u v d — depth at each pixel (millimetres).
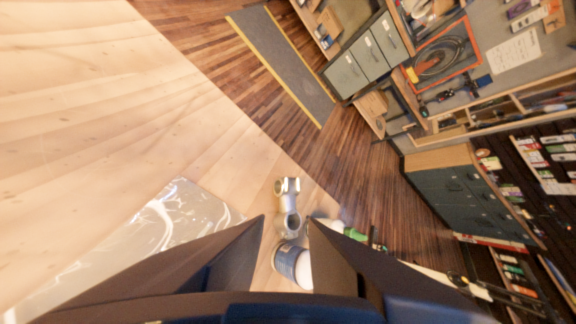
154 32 260
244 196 268
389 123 2755
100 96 206
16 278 158
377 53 1719
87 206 179
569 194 2545
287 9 2091
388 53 1684
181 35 1165
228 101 298
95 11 230
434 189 2800
